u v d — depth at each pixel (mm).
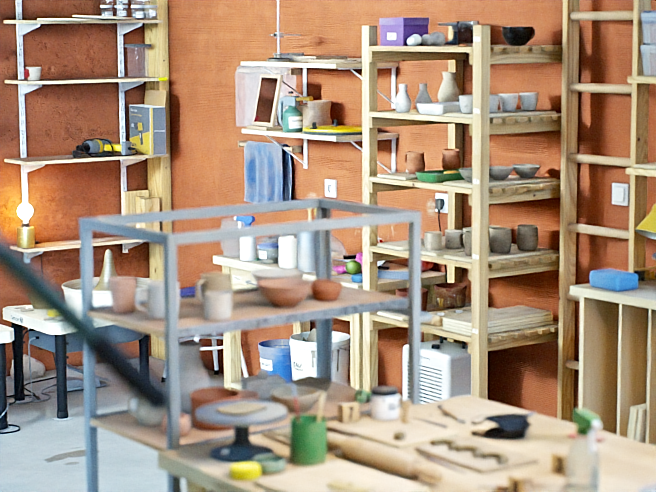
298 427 3779
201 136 8408
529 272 6186
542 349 6465
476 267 5986
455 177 6244
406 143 7046
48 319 7485
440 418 4240
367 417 4256
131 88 8664
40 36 8309
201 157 8426
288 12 7680
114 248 8702
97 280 8033
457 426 4155
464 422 4173
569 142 6085
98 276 8668
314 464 3787
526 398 6566
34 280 1733
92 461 4377
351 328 6699
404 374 6641
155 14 8450
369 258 6509
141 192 8701
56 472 6600
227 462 3828
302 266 6952
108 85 8577
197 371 4370
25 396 7937
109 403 7798
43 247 8255
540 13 6309
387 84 7118
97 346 1785
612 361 5745
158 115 8425
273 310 4290
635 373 5616
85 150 8346
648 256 5961
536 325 6263
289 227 4145
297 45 7644
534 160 6406
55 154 8437
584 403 5684
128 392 8029
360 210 4578
